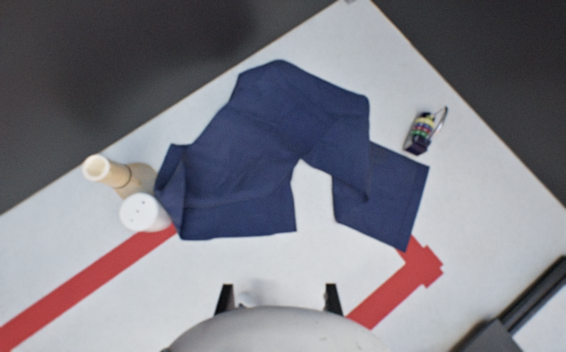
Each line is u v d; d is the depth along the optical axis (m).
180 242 0.427
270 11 0.430
